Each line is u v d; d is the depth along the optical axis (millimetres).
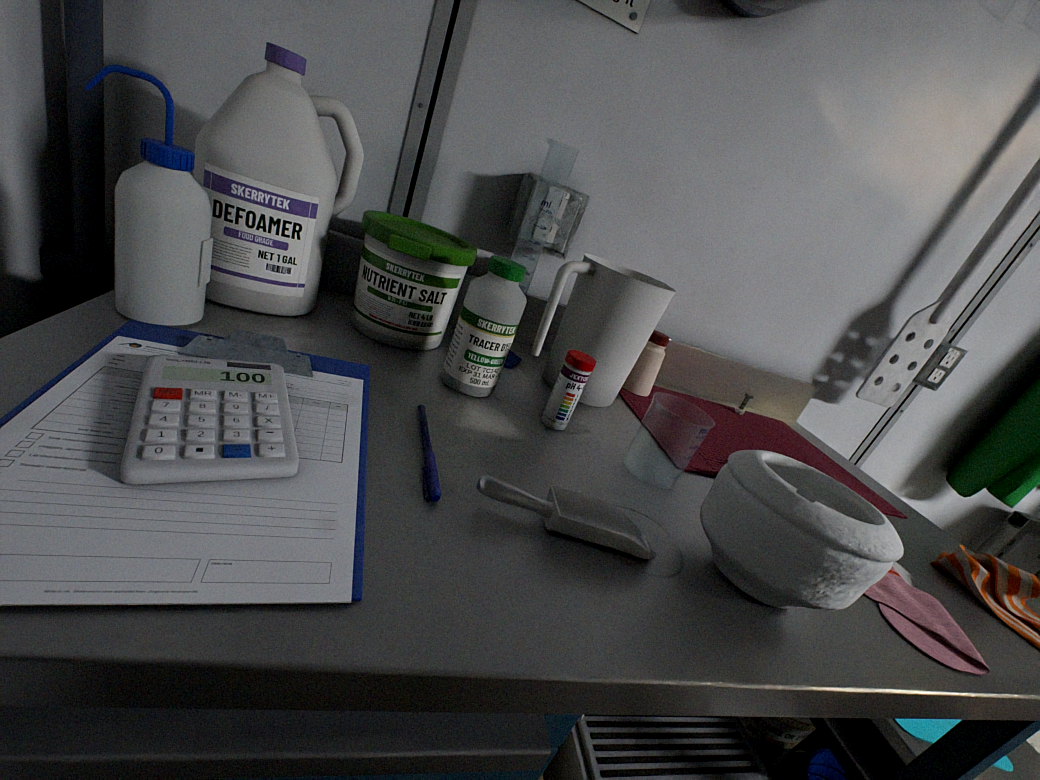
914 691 370
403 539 323
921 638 434
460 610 288
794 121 758
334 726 290
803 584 354
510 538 362
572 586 340
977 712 410
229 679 221
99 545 241
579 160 728
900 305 969
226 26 582
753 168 782
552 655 282
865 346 1003
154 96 601
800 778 987
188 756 254
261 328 529
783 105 744
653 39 670
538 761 323
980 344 1060
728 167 774
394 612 271
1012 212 837
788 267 881
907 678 380
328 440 384
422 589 292
